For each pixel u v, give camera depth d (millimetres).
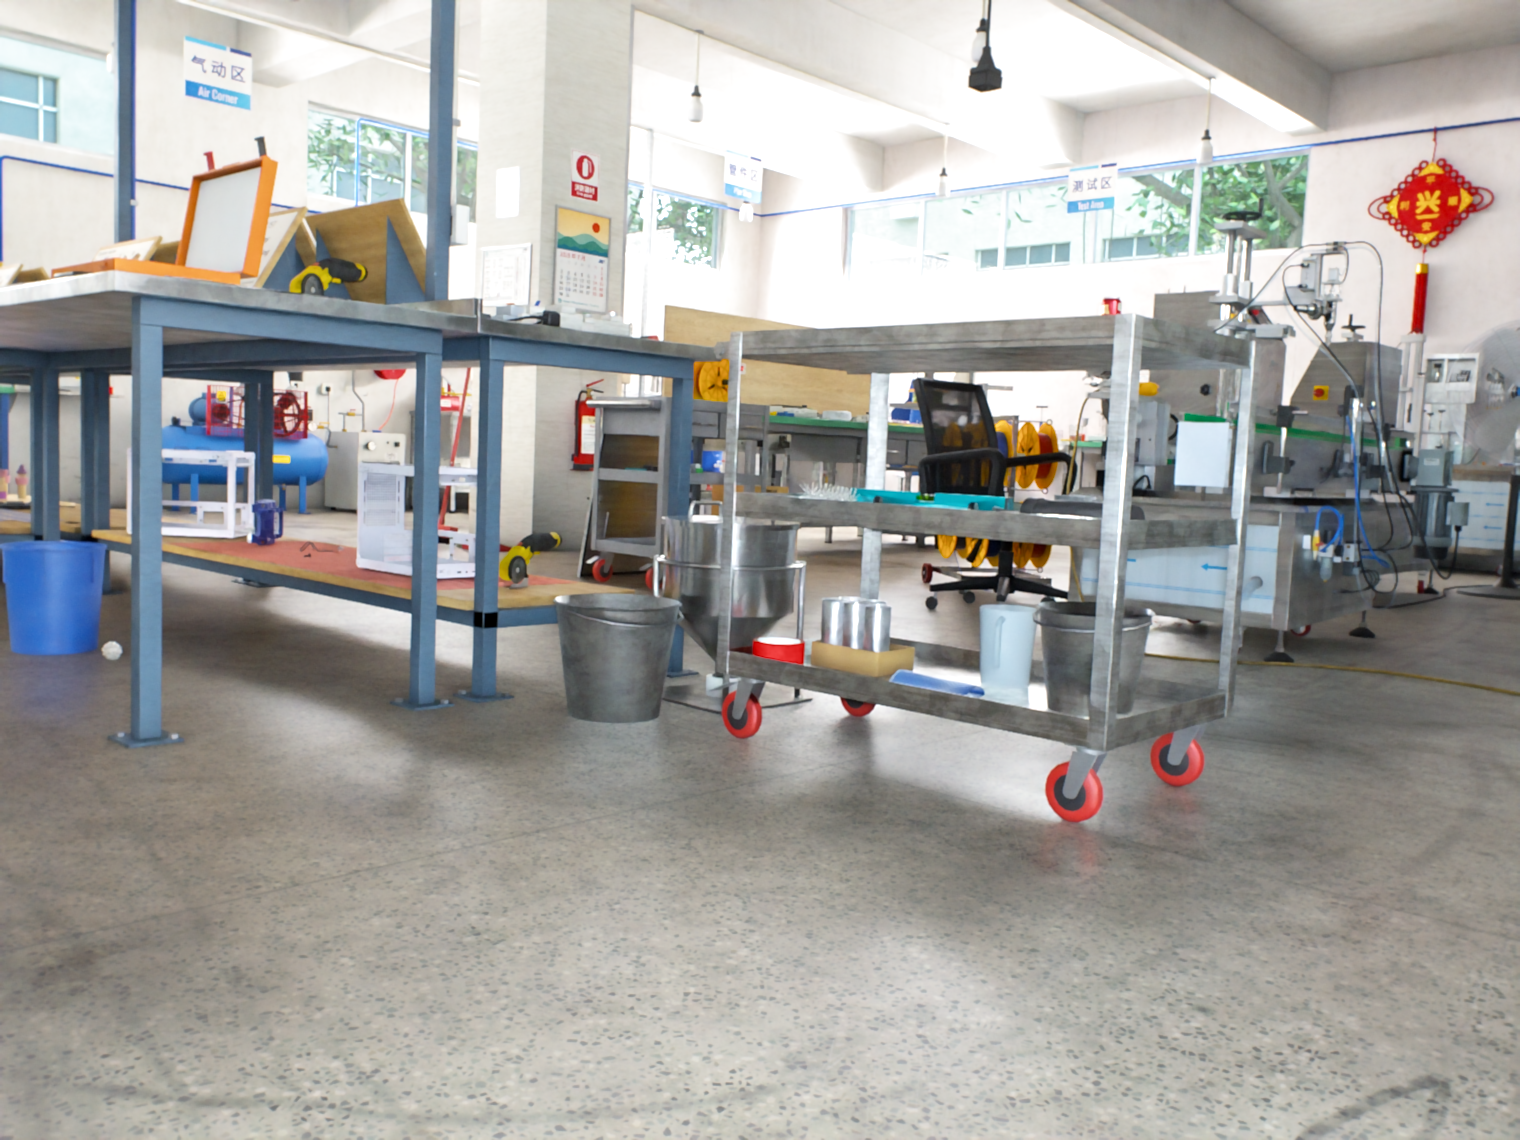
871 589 2952
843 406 8662
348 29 8411
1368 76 9474
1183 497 4221
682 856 1859
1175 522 2146
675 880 1754
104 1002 1306
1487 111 8953
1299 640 4651
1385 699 3467
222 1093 1137
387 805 2052
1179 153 10478
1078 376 11166
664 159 12590
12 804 1969
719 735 2667
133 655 2390
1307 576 4173
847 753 2555
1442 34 8709
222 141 9473
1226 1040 1332
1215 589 4173
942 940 1576
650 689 2763
